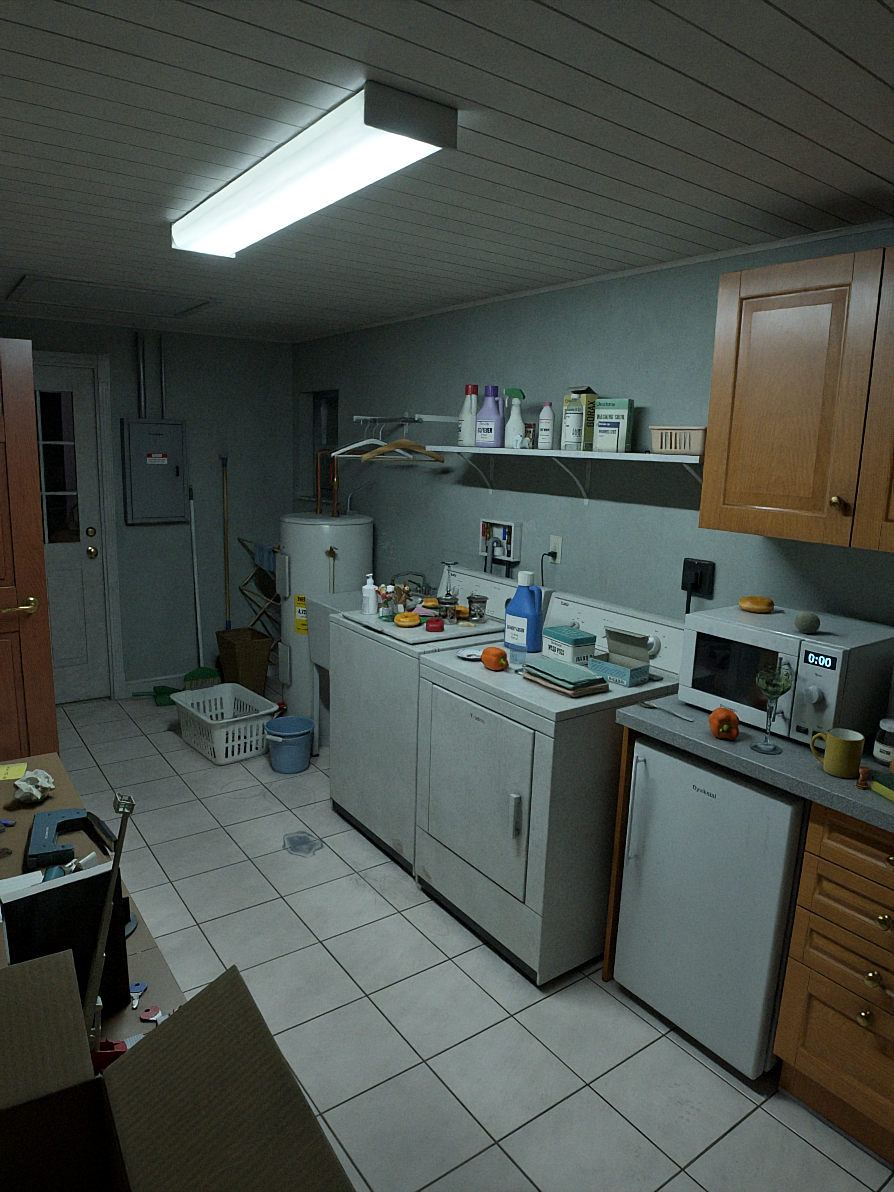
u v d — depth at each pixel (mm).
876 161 1639
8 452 2884
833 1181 1706
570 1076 2007
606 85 1358
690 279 2574
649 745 2140
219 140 1670
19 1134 624
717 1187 1692
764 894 1876
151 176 1913
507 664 2514
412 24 1176
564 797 2222
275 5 1130
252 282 3216
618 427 2632
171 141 1679
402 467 4129
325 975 2371
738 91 1355
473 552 3690
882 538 1836
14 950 931
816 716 1901
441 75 1344
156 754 3993
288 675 4198
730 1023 1989
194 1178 536
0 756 3050
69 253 2748
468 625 3011
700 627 2161
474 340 3539
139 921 1228
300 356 5005
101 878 991
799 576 2359
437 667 2592
